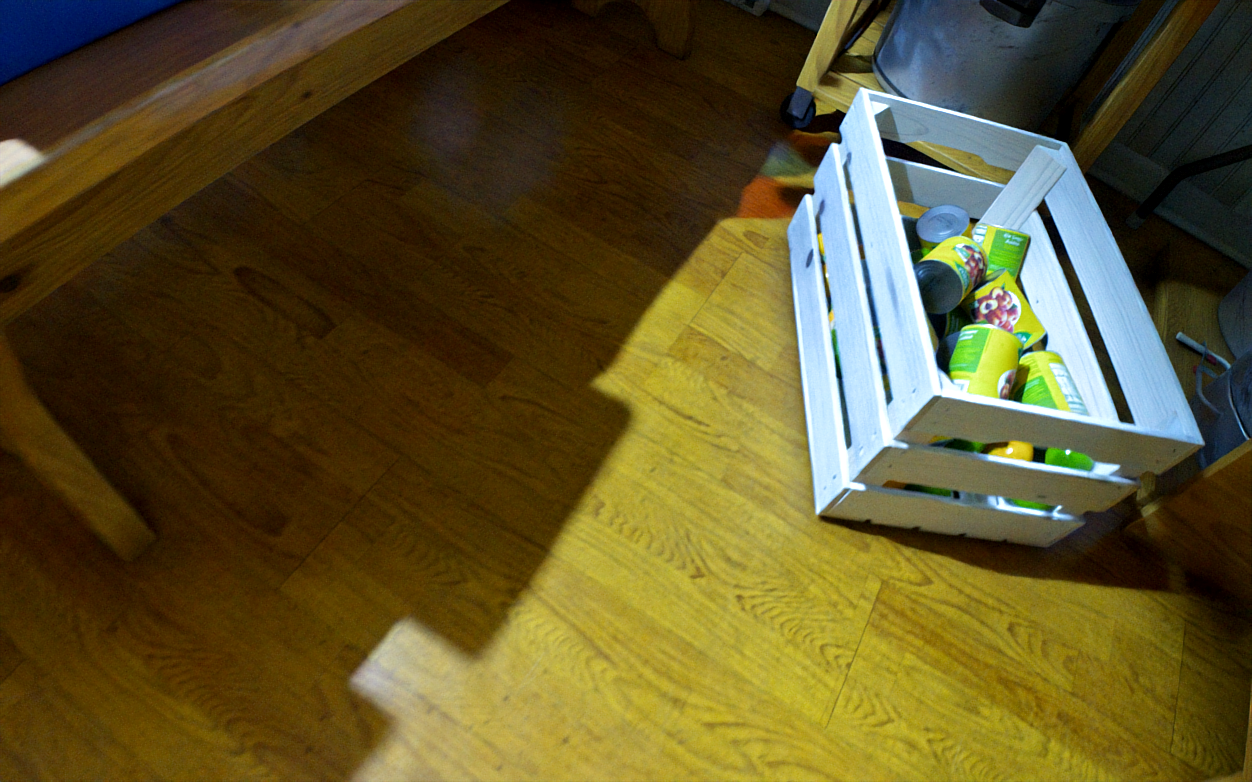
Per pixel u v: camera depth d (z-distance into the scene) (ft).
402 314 3.128
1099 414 2.796
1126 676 2.748
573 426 2.962
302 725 2.175
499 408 2.948
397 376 2.948
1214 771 2.564
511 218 3.577
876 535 2.925
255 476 2.601
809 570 2.784
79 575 2.284
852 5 3.765
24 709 2.024
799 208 3.713
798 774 2.350
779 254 3.777
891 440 2.457
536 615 2.504
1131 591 2.984
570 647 2.463
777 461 3.043
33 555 2.286
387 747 2.186
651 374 3.184
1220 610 3.006
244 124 2.298
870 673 2.591
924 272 3.123
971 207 3.595
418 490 2.686
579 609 2.542
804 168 4.245
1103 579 2.994
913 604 2.778
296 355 2.918
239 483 2.575
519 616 2.491
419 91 4.019
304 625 2.345
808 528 2.888
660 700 2.415
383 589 2.460
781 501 2.936
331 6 1.823
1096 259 2.939
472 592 2.509
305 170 3.517
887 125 3.270
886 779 2.384
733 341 3.379
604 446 2.934
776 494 2.951
